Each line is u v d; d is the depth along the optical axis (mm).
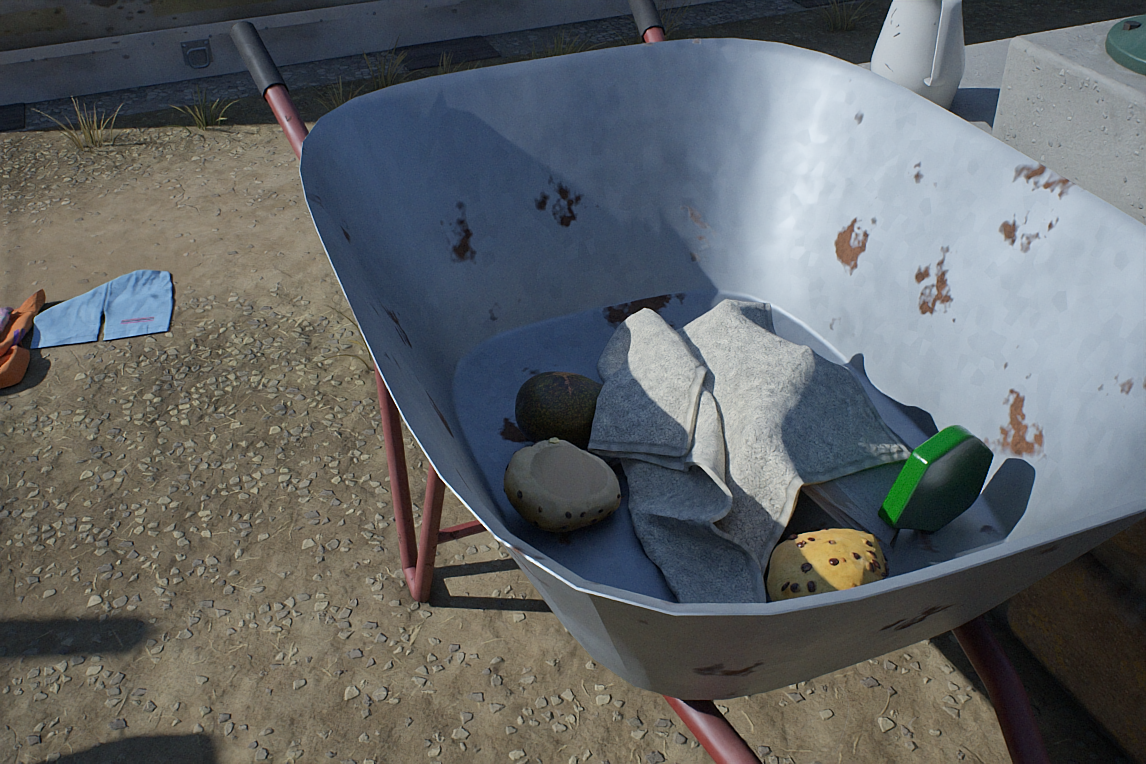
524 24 3189
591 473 981
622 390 1037
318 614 1411
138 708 1300
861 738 1245
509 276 1230
